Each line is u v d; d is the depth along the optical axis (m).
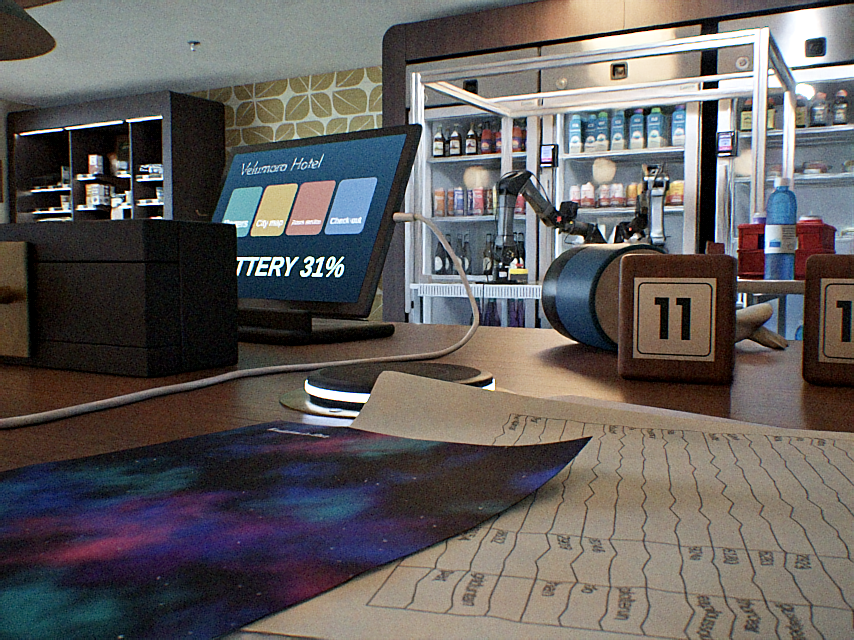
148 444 0.305
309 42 5.038
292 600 0.160
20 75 5.946
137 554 0.185
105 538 0.197
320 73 5.866
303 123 5.973
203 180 6.167
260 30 4.779
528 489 0.229
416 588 0.168
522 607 0.159
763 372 0.508
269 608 0.156
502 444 0.298
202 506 0.221
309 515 0.214
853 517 0.213
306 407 0.374
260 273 0.742
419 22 4.406
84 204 6.709
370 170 0.707
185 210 6.024
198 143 6.111
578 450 0.249
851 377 0.444
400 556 0.184
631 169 4.627
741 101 3.923
